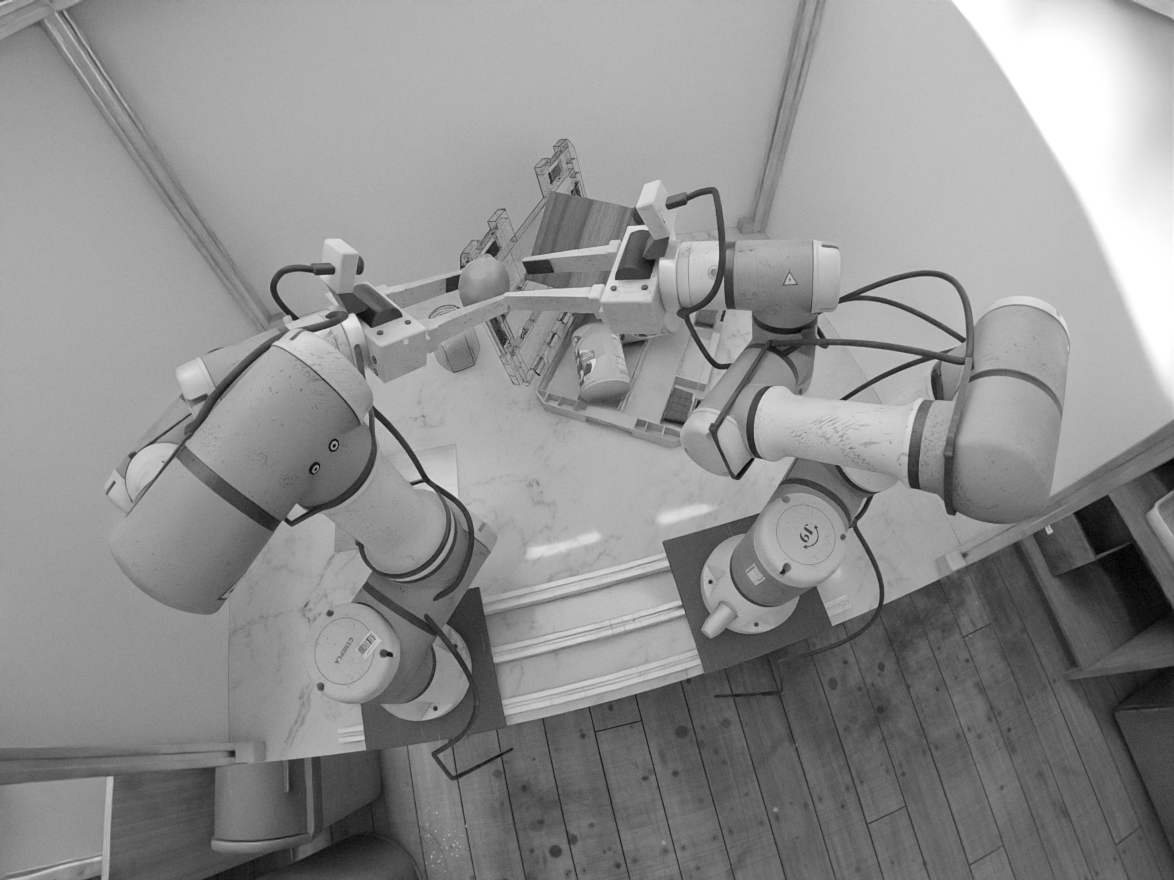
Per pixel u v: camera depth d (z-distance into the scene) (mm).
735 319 872
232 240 715
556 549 658
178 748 398
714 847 1094
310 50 521
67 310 402
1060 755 1120
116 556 187
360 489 301
